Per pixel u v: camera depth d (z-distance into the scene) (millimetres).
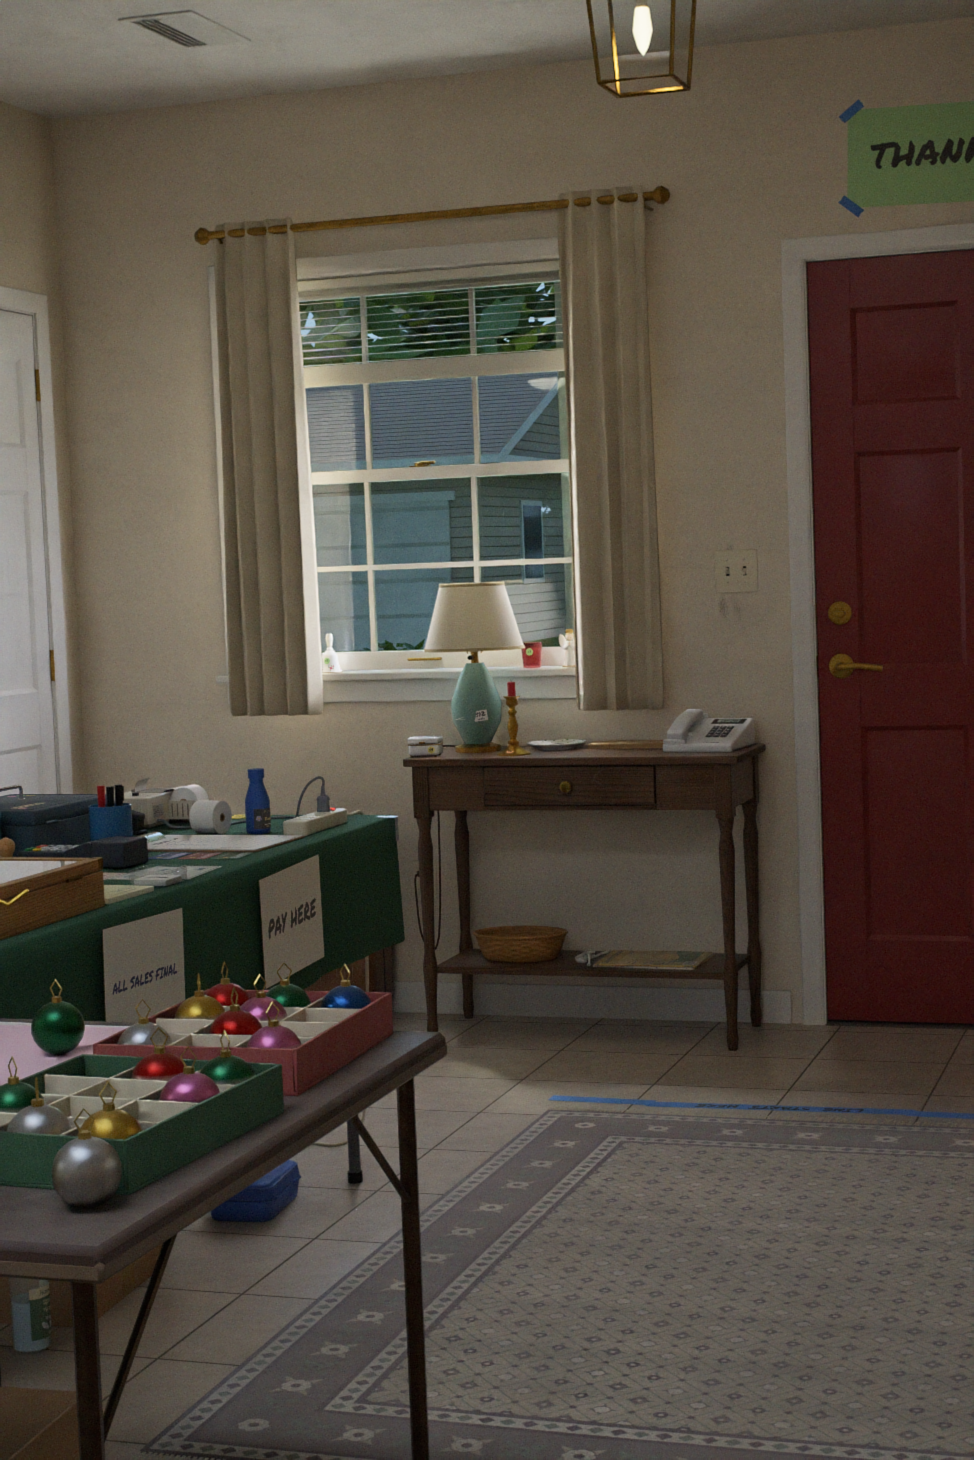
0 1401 2834
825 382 5924
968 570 5849
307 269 6339
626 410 5984
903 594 5909
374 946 4654
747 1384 3445
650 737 6151
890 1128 4928
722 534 6042
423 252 6223
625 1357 3581
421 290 6336
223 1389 3510
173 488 6537
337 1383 3515
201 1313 3892
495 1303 3865
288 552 6323
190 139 6431
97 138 6522
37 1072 2304
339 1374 3554
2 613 6274
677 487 6070
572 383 6021
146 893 3761
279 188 6358
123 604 6618
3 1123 2152
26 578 6413
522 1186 4581
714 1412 3338
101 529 6621
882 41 5806
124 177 6505
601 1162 4739
